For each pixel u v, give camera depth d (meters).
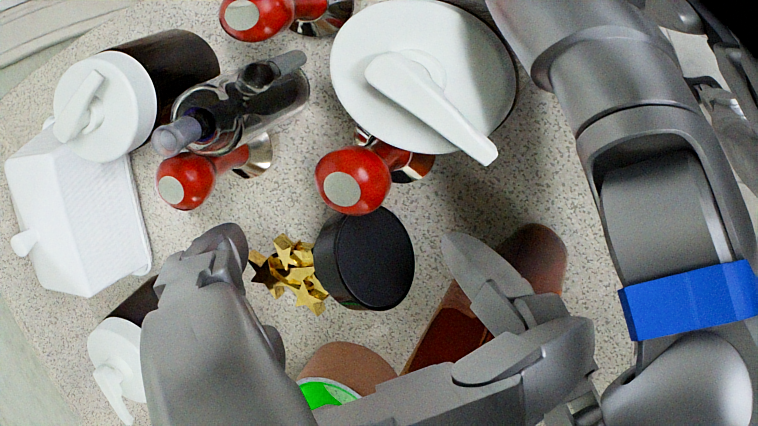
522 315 0.195
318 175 0.293
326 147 0.374
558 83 0.142
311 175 0.397
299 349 0.539
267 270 0.459
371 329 0.482
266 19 0.227
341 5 0.266
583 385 0.201
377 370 0.490
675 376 0.136
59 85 0.301
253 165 0.390
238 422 0.133
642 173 0.131
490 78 0.206
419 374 0.158
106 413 0.690
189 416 0.135
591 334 0.168
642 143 0.143
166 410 0.138
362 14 0.205
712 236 0.112
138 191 0.480
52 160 0.375
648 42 0.109
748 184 0.411
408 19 0.198
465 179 0.345
